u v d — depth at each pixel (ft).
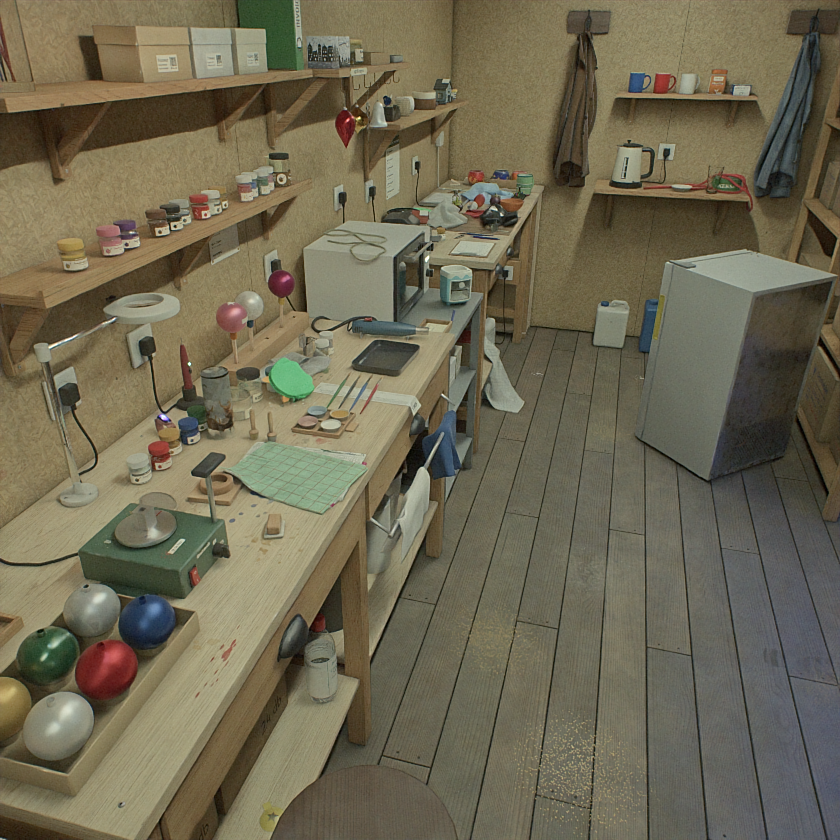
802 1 11.945
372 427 5.704
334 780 4.024
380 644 7.476
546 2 12.879
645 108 13.222
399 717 6.685
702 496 9.966
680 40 12.615
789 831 5.799
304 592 4.300
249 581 4.088
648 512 9.609
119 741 3.167
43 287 4.094
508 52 13.393
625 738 6.522
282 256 7.805
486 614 7.883
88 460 5.209
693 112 13.054
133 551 3.992
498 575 8.454
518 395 12.693
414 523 6.112
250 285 7.196
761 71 12.515
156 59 4.670
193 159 5.964
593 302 15.096
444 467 7.033
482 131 14.135
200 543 4.060
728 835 5.759
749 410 9.956
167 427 5.432
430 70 12.392
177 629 3.738
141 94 4.387
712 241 13.951
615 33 12.817
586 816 5.872
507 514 9.533
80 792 2.958
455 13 13.333
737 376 9.500
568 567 8.596
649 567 8.614
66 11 4.472
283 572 4.159
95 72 4.770
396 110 9.661
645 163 13.635
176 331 6.056
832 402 10.227
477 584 8.308
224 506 4.730
